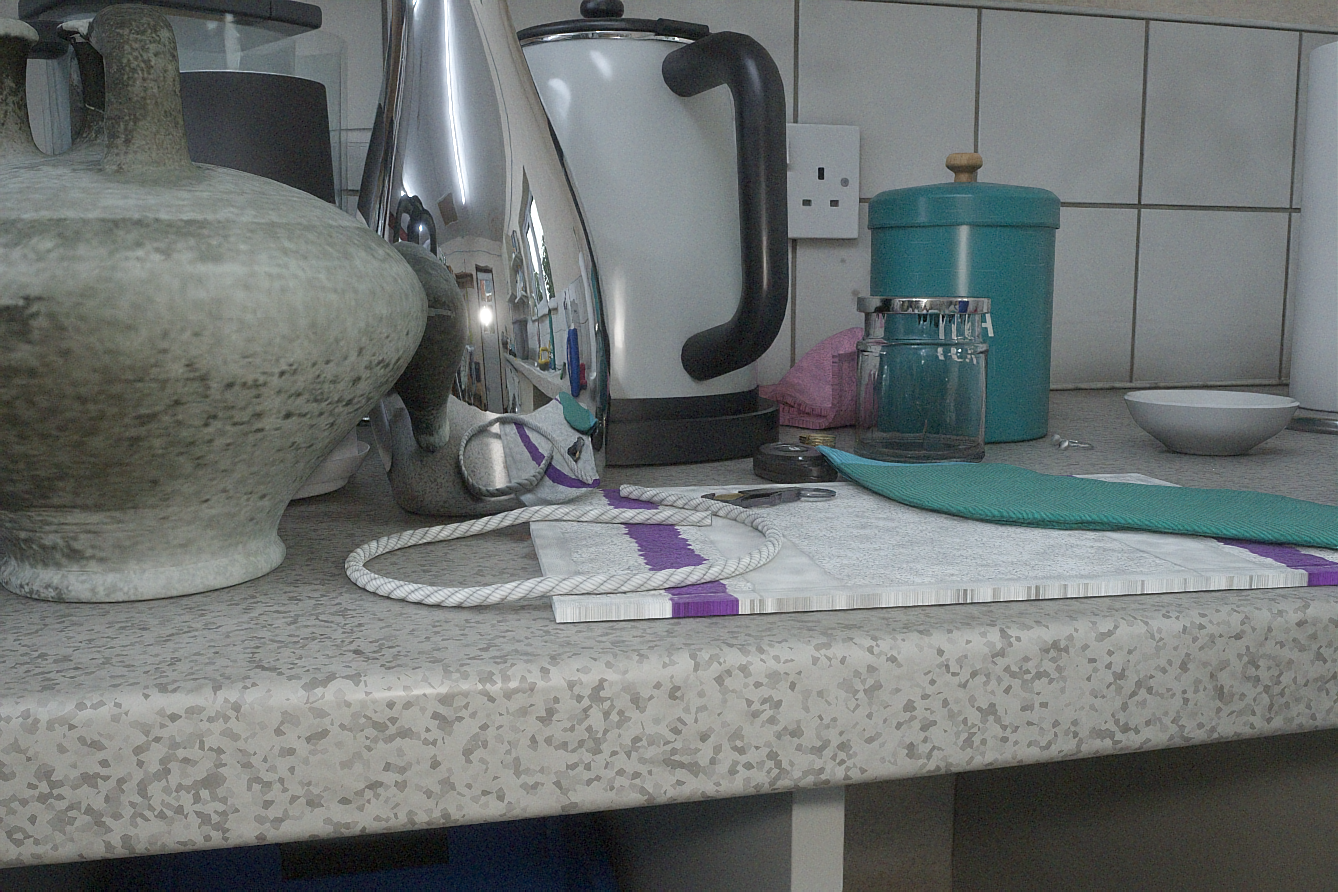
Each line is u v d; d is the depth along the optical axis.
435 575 0.371
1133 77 0.968
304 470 0.365
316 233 0.328
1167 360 1.011
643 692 0.290
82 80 0.352
